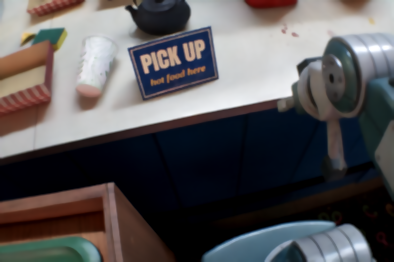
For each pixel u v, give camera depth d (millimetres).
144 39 679
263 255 586
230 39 660
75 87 570
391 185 197
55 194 431
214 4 728
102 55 582
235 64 623
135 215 533
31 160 659
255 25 680
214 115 583
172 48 542
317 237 402
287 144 851
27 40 726
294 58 624
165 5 629
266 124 733
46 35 689
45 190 803
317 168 1080
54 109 599
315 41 647
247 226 1439
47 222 471
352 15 693
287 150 885
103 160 724
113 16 734
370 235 1350
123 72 633
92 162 722
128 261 404
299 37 655
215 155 816
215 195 1082
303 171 1071
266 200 1273
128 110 583
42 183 765
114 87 614
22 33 746
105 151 692
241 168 925
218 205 1142
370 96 209
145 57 539
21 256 424
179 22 642
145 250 541
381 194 1450
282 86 589
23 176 714
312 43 644
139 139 678
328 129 336
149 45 527
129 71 633
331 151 338
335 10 703
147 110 580
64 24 740
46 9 756
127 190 900
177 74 577
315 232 600
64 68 656
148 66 551
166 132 676
